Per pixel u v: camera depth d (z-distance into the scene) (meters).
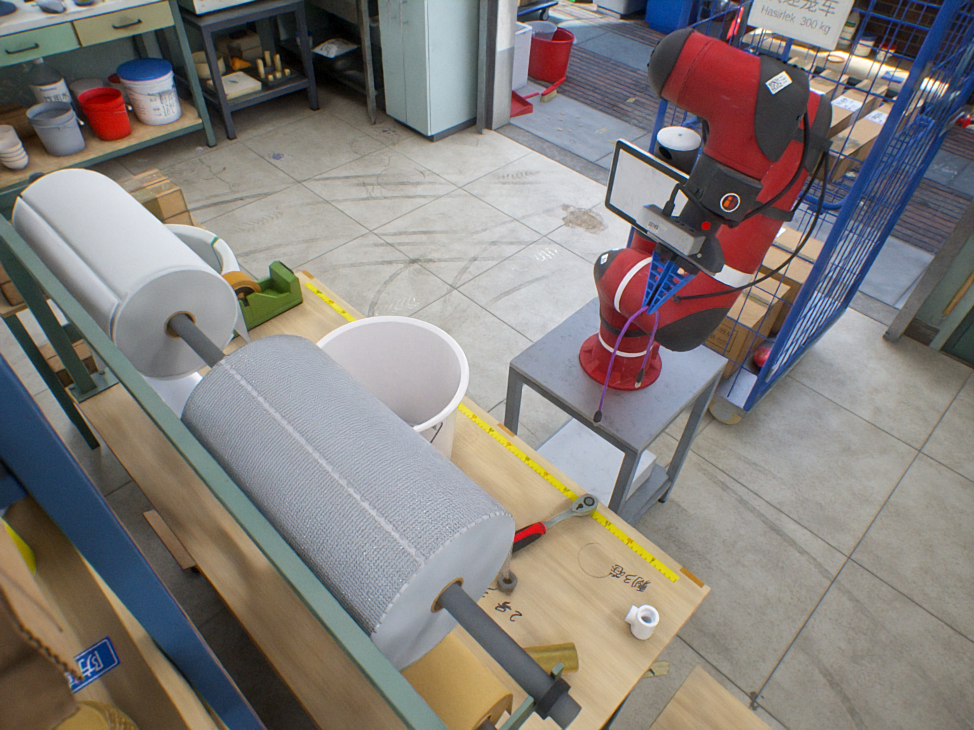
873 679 1.797
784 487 2.225
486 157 3.712
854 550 2.069
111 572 0.421
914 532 2.121
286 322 1.536
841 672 1.808
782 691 1.768
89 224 0.905
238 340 1.489
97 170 3.477
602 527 1.188
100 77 3.680
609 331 1.547
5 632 0.278
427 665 0.816
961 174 3.760
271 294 1.573
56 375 2.033
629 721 1.703
